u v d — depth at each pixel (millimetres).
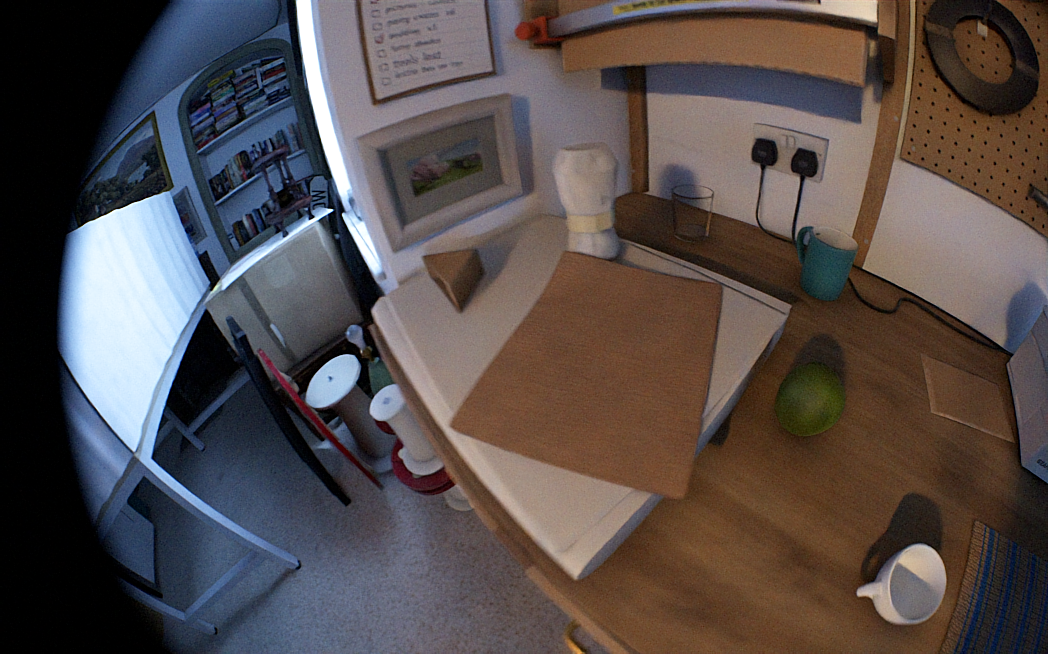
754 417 328
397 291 471
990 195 264
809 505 248
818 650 149
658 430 268
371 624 678
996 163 230
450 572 886
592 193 383
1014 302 307
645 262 469
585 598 211
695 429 265
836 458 278
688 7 263
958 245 370
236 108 959
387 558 890
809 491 259
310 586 716
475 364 341
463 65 401
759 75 478
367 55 282
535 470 250
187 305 708
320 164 1177
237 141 1195
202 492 839
